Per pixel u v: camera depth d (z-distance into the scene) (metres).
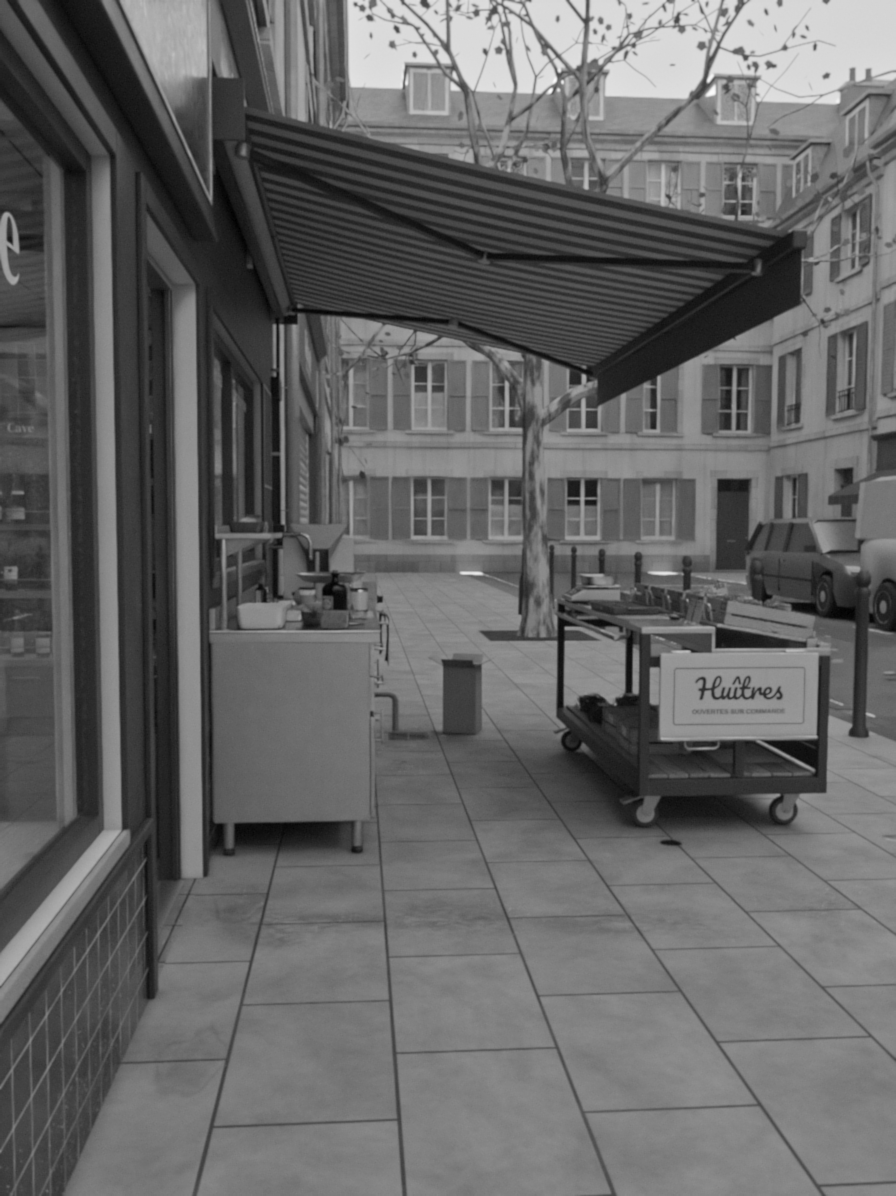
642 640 4.484
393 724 6.707
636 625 4.582
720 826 4.707
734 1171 2.179
